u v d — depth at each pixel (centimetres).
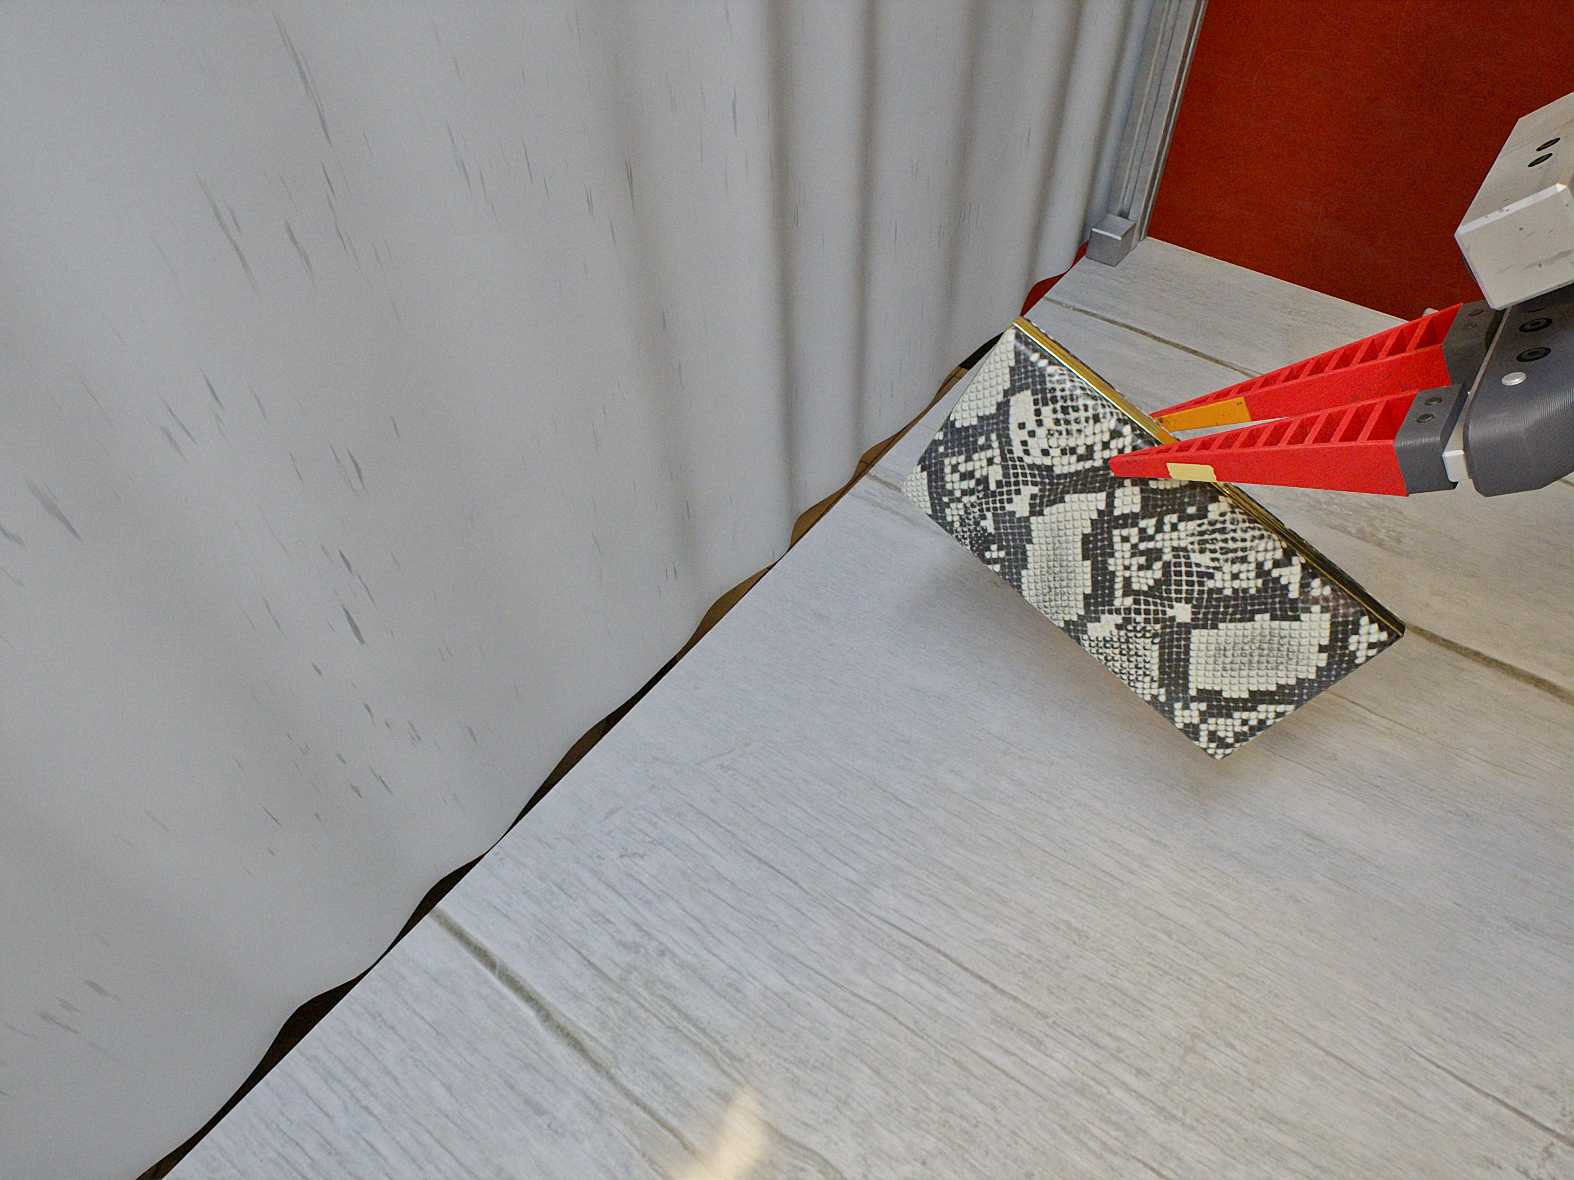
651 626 56.1
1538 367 28.9
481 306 36.6
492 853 51.9
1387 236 142.1
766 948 48.5
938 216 61.7
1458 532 64.5
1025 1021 46.0
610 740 56.1
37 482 26.7
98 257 25.6
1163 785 53.5
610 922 49.5
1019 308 79.3
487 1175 42.6
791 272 52.4
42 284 25.1
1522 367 29.4
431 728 44.0
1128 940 48.3
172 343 27.9
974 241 68.8
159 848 36.2
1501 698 56.5
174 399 28.9
